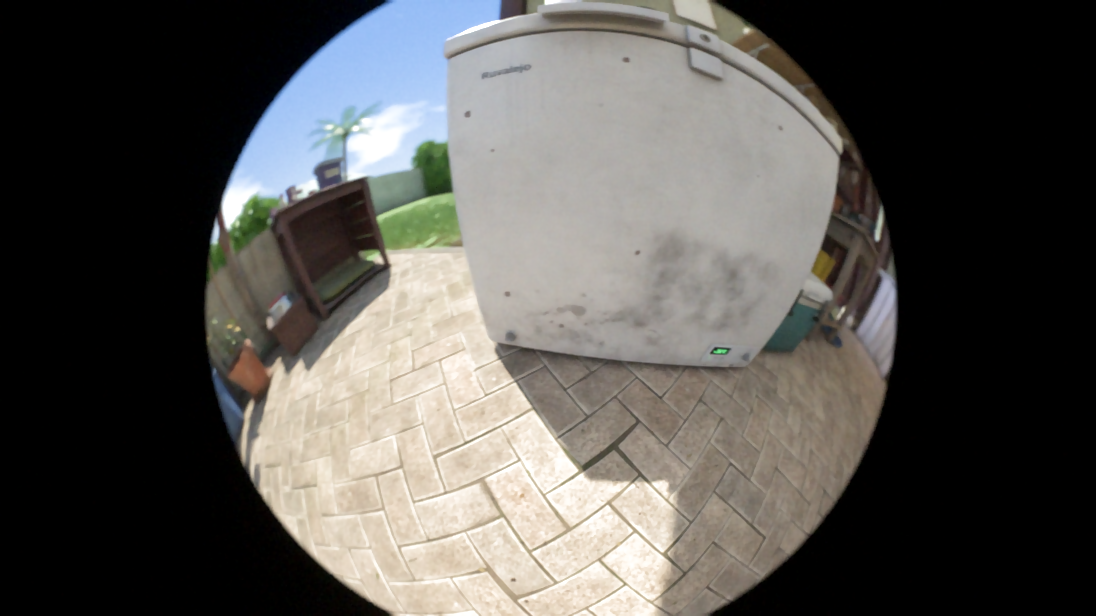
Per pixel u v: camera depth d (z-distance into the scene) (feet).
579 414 1.486
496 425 1.403
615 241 1.100
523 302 1.540
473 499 0.893
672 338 1.465
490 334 1.887
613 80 0.521
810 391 0.998
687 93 0.449
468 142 0.849
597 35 0.329
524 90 0.626
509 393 1.643
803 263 0.694
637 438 1.274
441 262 3.902
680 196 0.836
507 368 1.859
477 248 1.312
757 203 0.668
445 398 1.549
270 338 1.288
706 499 0.721
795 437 0.709
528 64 0.511
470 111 0.718
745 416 1.178
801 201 0.475
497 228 1.192
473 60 0.477
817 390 0.936
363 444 1.004
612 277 1.253
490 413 1.477
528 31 0.343
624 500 0.890
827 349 1.355
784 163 0.412
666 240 1.015
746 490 0.616
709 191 0.759
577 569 0.488
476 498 0.903
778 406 1.099
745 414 1.195
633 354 1.669
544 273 1.340
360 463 0.841
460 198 1.091
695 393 1.520
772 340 1.595
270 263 1.252
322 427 0.920
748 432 1.037
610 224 1.043
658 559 0.440
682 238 0.978
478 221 1.180
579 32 0.329
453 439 1.255
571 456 1.214
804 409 0.879
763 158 0.482
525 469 1.132
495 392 1.659
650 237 1.031
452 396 1.576
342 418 1.108
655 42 0.277
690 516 0.654
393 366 1.759
